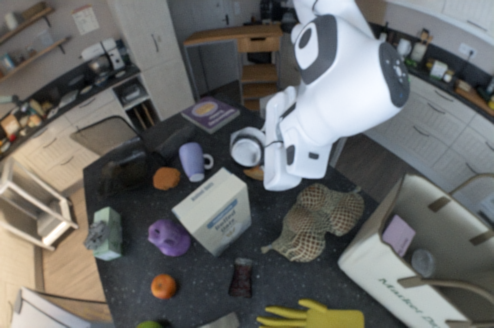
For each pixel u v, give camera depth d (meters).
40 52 1.045
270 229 0.507
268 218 0.528
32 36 1.006
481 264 0.225
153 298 0.408
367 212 0.502
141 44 1.394
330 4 0.270
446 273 0.313
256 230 0.509
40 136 1.225
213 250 0.416
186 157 0.602
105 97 1.475
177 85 1.887
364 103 0.161
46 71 1.297
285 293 0.400
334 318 0.346
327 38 0.181
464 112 0.932
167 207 0.578
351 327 0.324
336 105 0.186
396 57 0.144
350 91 0.166
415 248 0.378
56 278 1.196
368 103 0.159
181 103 2.060
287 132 0.270
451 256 0.293
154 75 1.659
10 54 0.933
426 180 0.285
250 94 2.197
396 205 0.377
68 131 1.398
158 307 0.394
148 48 1.457
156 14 1.297
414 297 0.224
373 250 0.267
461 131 1.014
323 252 0.450
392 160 1.703
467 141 0.997
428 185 0.286
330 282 0.401
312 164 0.267
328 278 0.408
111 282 0.432
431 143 1.300
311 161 0.266
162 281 0.398
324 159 0.275
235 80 3.030
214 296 0.409
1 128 1.188
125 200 0.608
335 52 0.179
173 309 0.391
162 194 0.611
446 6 0.727
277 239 0.451
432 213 0.305
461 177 1.148
